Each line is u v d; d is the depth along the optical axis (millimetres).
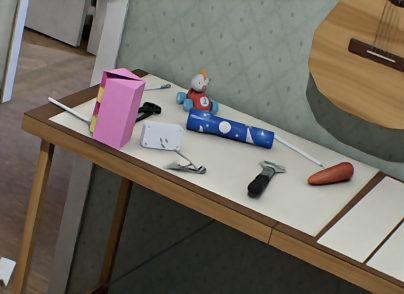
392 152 2880
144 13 3101
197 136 2756
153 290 3294
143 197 3237
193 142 2714
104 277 3252
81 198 3317
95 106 2585
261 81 2994
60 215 4022
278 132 2926
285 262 3085
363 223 2534
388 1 2669
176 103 2927
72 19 5669
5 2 4579
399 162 2878
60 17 5695
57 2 5681
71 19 5672
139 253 3287
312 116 2953
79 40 5709
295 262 3072
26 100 4914
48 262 3701
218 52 3030
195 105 2889
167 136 2617
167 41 3090
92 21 5839
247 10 2966
